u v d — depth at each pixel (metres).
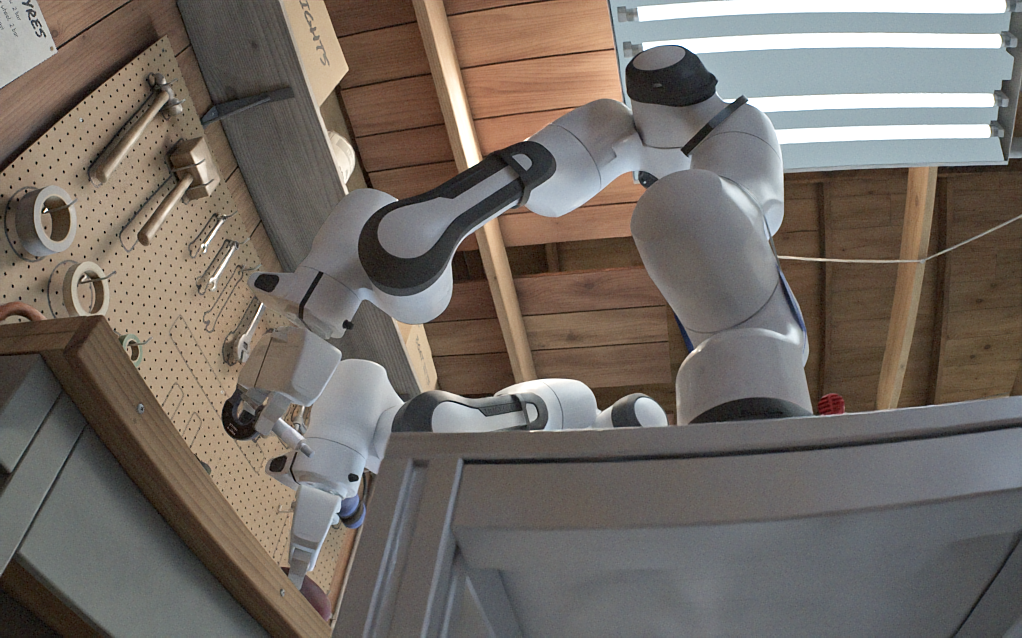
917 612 0.406
